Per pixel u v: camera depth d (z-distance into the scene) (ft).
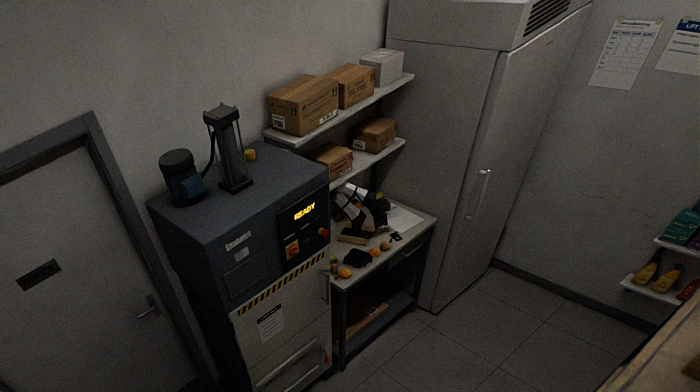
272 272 6.418
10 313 6.188
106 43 4.809
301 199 5.821
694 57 6.392
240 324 6.652
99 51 4.810
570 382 8.891
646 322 9.168
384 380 9.767
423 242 8.855
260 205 5.558
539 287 10.633
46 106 4.791
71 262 6.336
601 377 8.836
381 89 6.984
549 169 8.868
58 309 6.657
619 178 8.025
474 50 6.293
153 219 6.334
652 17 6.494
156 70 5.307
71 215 5.925
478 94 6.608
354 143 8.085
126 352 8.135
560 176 8.784
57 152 5.347
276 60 6.284
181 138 6.048
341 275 7.911
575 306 10.072
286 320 7.436
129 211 6.171
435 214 8.655
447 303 10.608
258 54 6.048
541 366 9.247
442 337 10.221
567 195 8.896
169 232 6.076
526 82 6.700
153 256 6.913
